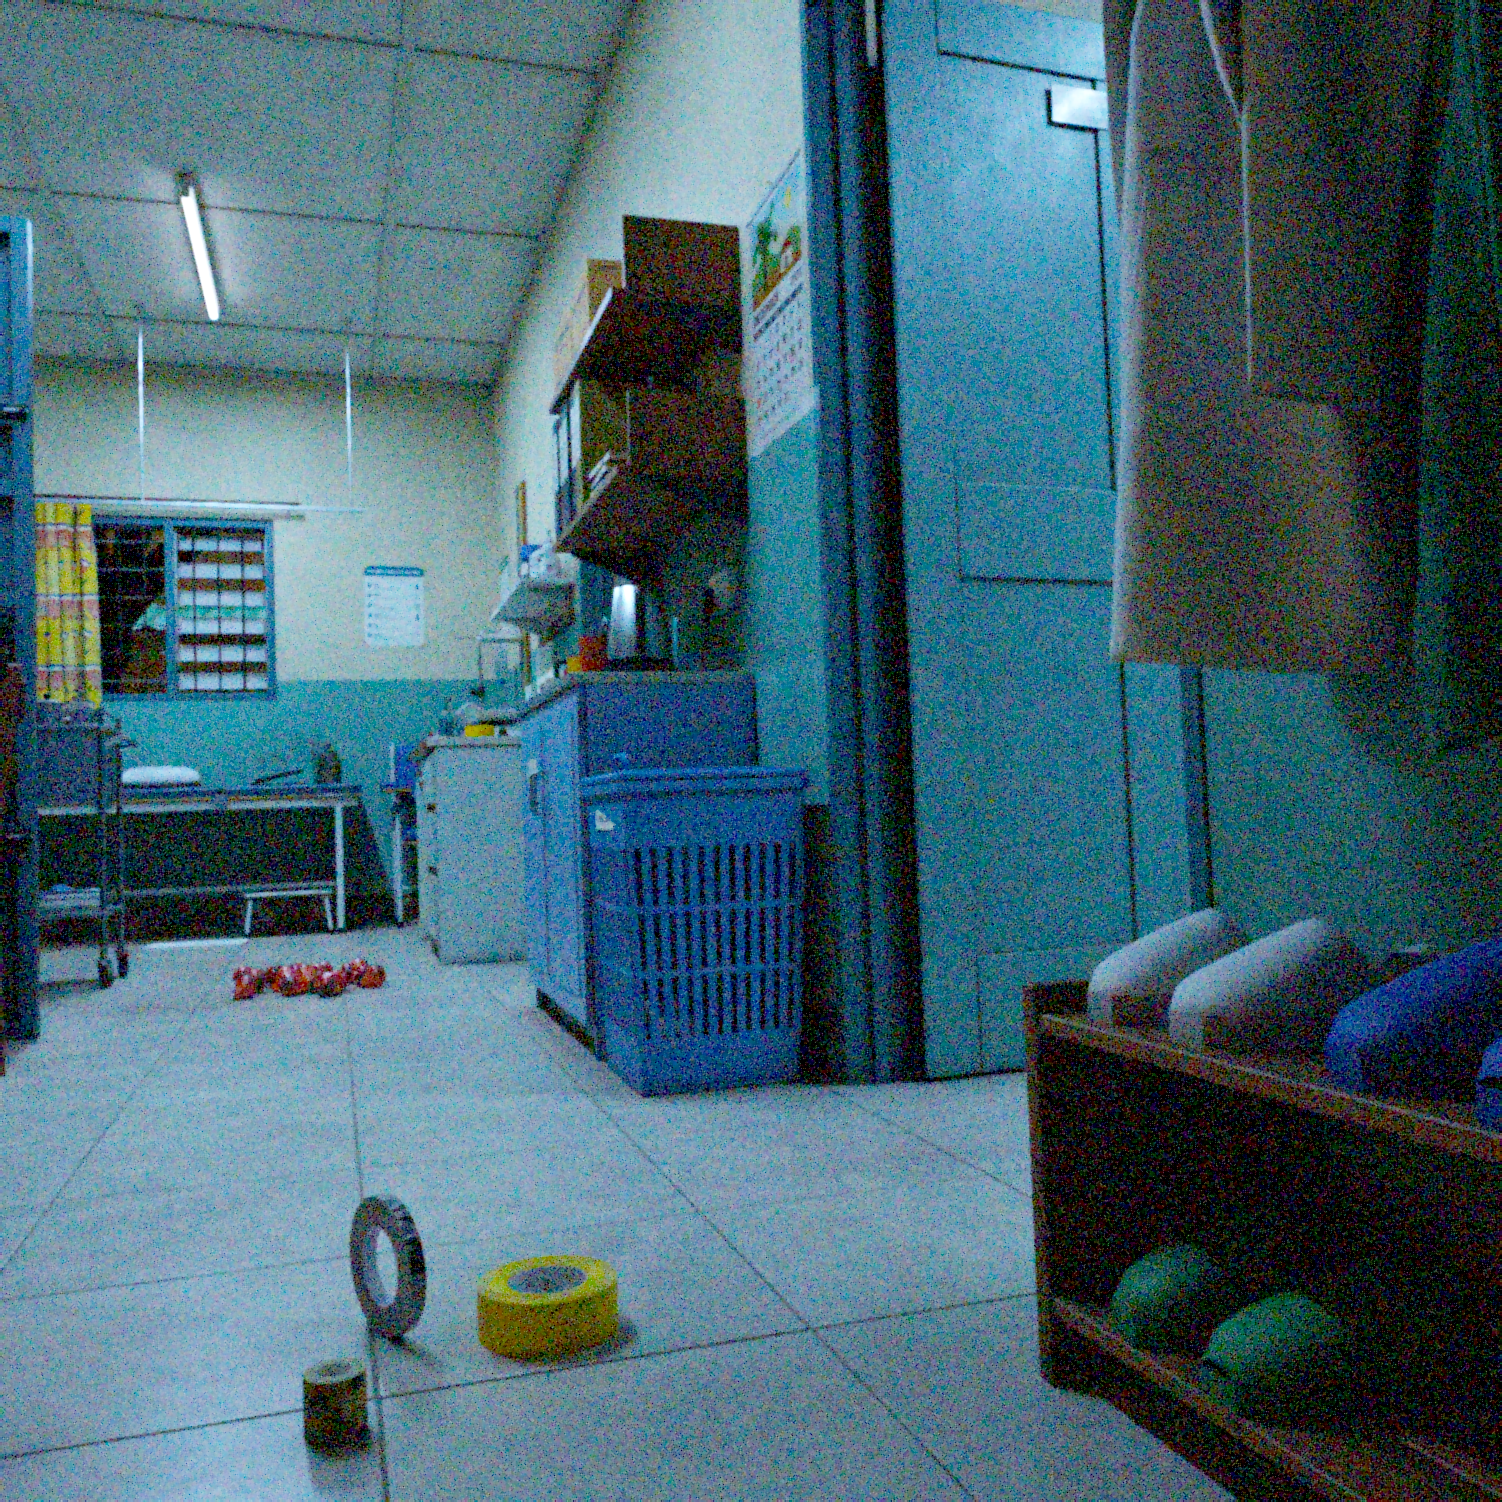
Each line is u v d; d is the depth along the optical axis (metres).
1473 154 0.928
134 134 4.433
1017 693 2.479
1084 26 2.606
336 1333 1.298
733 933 2.711
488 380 7.037
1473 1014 0.791
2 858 3.227
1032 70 2.567
